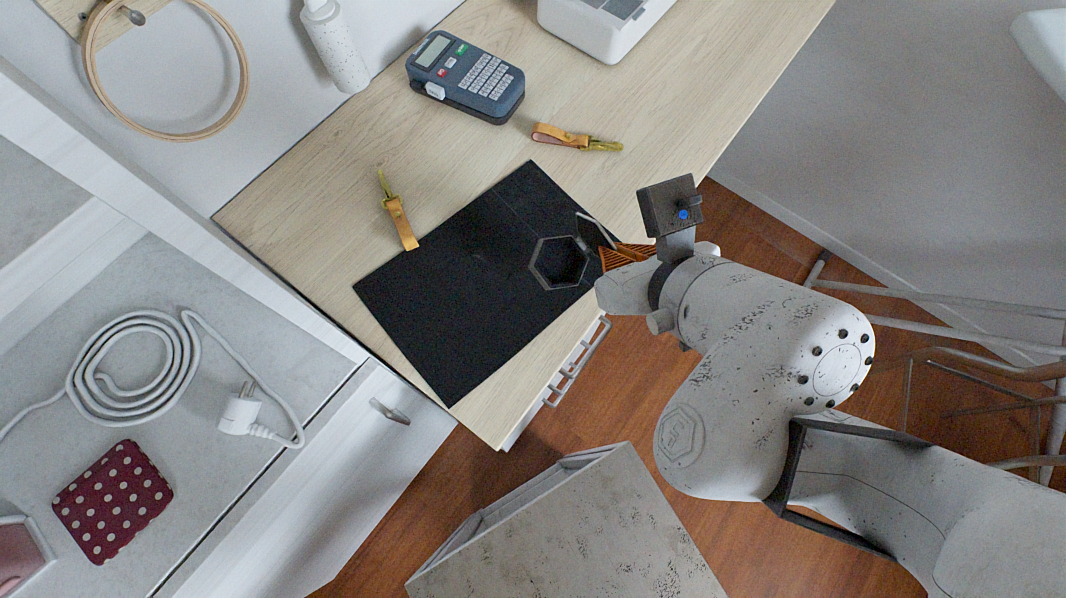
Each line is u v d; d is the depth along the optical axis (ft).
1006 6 2.754
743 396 0.849
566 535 1.742
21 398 1.654
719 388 0.888
